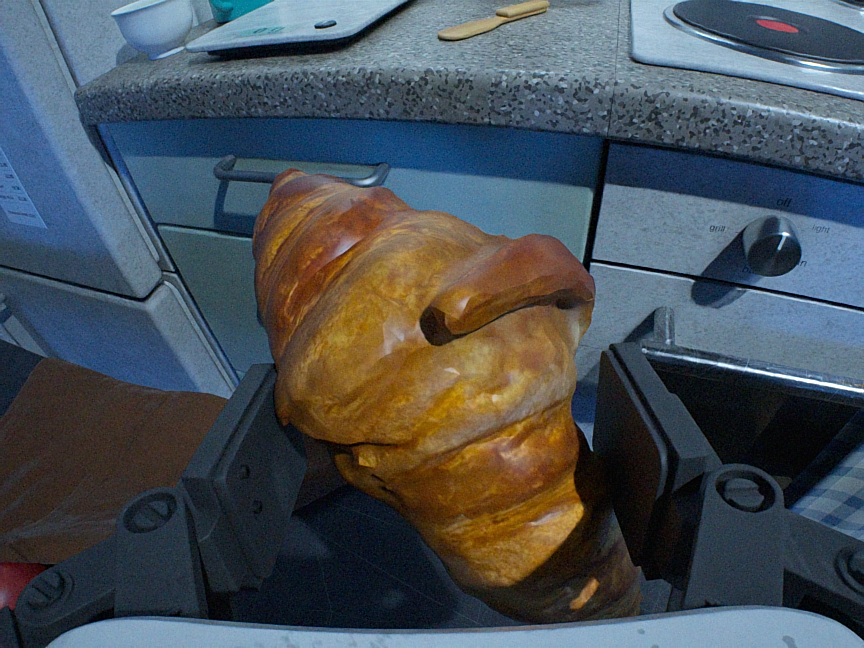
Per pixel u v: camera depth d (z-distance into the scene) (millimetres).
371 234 104
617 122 286
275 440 103
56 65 411
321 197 114
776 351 384
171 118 401
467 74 300
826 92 254
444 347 86
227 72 358
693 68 279
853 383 315
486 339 87
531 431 93
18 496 295
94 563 69
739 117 255
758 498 64
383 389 87
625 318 419
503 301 83
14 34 359
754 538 58
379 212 110
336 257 102
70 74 440
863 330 335
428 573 253
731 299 366
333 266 101
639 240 360
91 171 484
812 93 256
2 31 349
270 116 368
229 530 82
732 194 307
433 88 311
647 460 80
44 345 910
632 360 97
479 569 94
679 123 272
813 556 58
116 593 58
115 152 510
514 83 292
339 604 245
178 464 308
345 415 89
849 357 357
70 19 408
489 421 87
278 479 102
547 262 89
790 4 426
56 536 233
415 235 99
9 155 473
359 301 90
